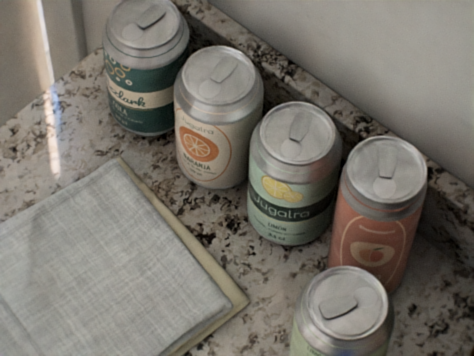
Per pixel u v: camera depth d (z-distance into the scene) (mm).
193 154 956
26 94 1321
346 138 962
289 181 886
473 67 830
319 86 969
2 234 964
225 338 930
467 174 916
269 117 902
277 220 932
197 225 981
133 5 955
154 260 953
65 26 1205
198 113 912
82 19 1200
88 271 948
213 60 928
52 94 1047
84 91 1049
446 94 871
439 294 952
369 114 956
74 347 914
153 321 926
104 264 951
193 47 1039
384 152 846
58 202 980
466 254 949
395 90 911
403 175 839
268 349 925
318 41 940
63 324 924
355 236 867
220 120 911
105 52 953
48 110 1038
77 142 1021
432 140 919
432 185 923
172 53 942
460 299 950
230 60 925
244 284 954
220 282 943
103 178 992
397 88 908
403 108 919
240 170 973
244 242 974
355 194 835
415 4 830
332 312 815
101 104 1042
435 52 849
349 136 957
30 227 968
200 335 928
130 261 953
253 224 964
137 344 915
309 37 945
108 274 947
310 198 906
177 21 948
